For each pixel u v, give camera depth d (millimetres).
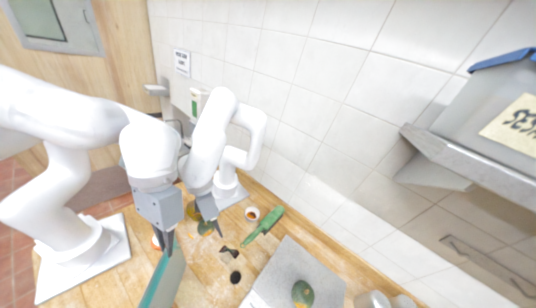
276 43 477
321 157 536
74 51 725
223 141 349
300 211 699
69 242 315
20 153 738
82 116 161
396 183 415
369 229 519
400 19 291
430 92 306
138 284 378
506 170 136
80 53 747
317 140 521
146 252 446
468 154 151
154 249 460
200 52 713
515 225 284
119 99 1011
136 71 1006
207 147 320
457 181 197
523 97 145
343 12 345
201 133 319
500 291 335
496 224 305
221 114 369
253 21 493
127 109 235
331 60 403
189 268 448
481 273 351
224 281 447
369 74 364
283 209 687
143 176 208
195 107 754
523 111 148
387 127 382
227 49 607
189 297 390
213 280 441
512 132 160
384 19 306
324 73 428
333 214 592
